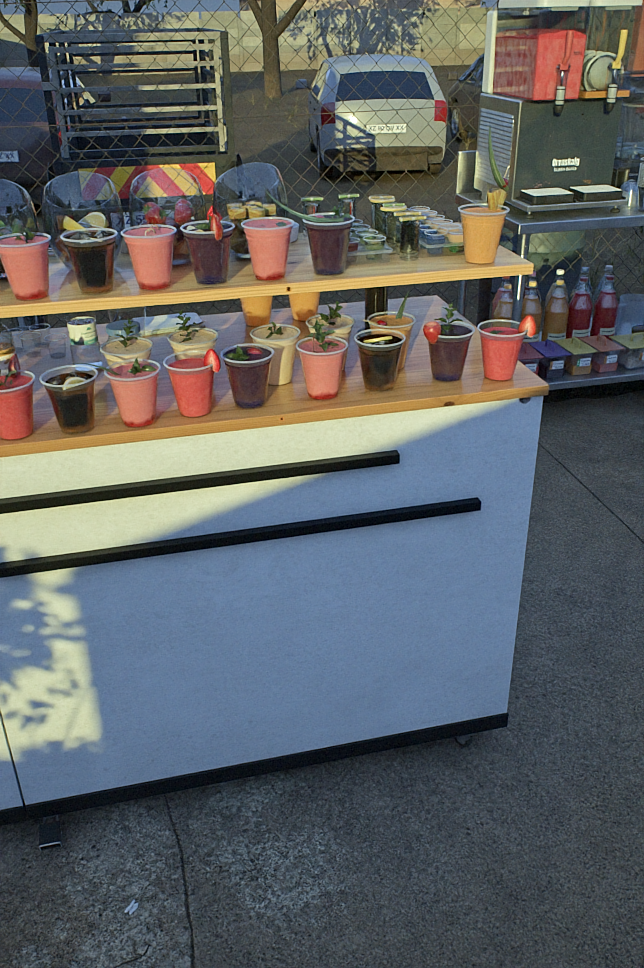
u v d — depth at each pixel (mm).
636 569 2704
